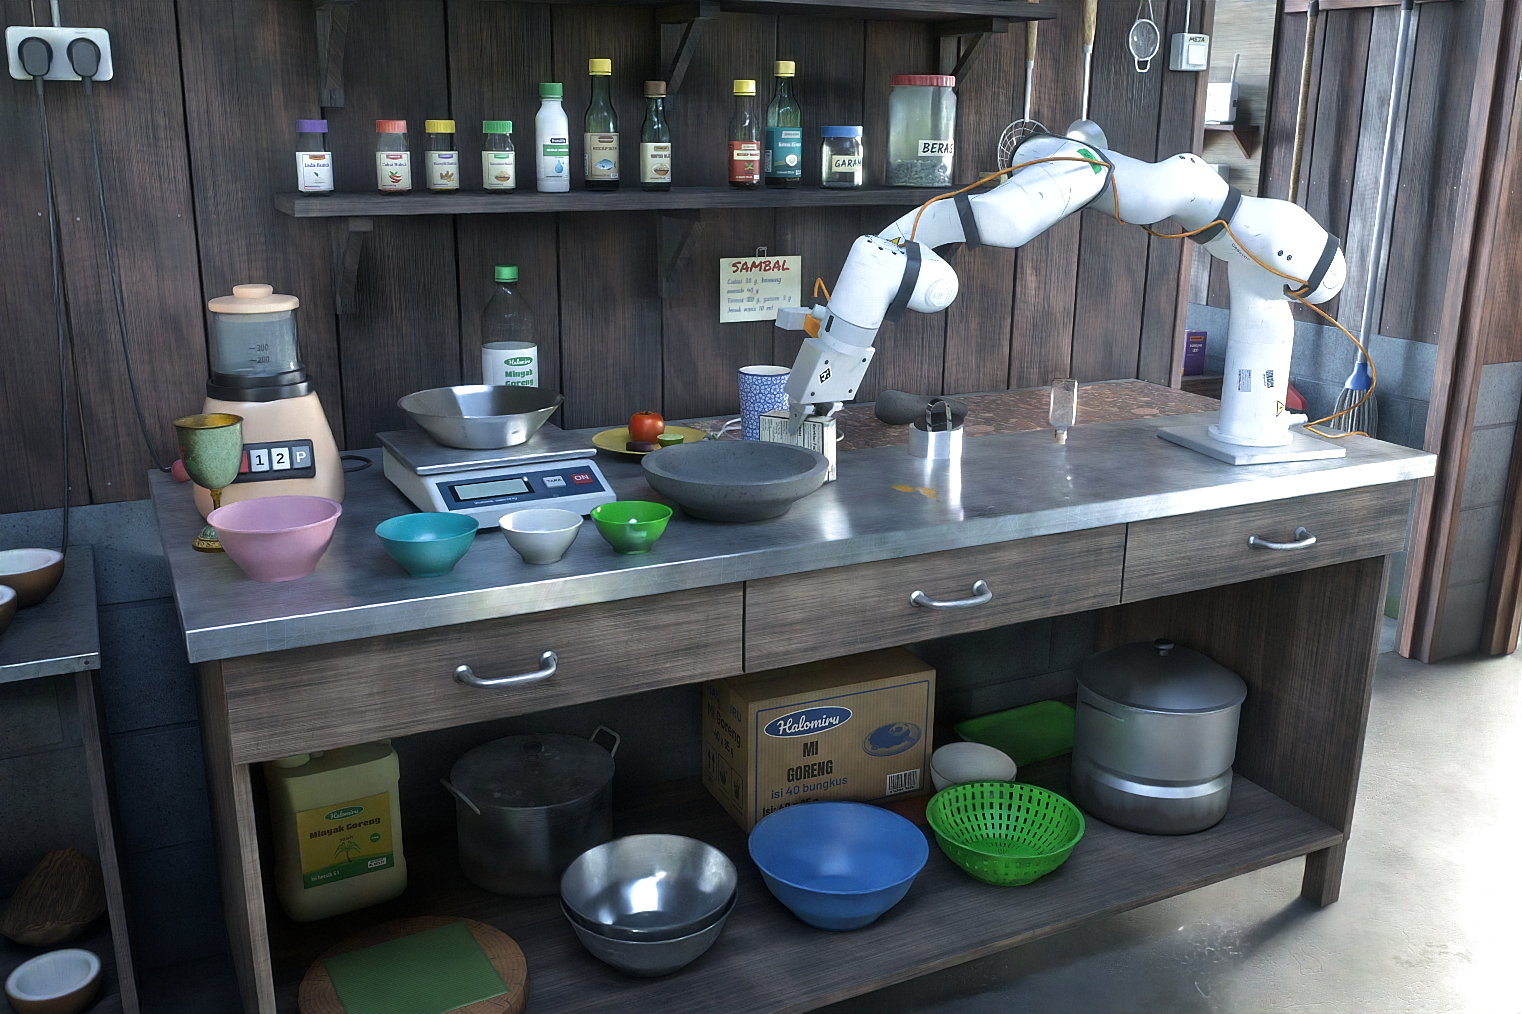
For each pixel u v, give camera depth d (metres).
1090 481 1.895
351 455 1.971
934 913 2.029
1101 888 2.099
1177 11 2.510
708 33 2.117
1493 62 3.001
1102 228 2.559
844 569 1.647
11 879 1.962
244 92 1.842
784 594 1.618
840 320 1.760
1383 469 2.031
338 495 1.684
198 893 2.095
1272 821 2.306
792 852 2.112
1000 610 1.775
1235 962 2.144
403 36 1.916
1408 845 2.499
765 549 1.578
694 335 2.237
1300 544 1.939
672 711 2.399
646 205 1.930
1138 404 2.422
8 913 1.842
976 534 1.710
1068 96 2.449
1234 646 2.450
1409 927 2.239
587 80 2.051
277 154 1.881
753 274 2.250
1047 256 2.518
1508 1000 2.048
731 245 2.226
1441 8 3.328
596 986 1.847
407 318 2.019
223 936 2.130
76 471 1.866
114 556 1.916
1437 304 3.439
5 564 1.680
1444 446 3.243
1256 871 2.410
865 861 2.114
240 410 1.619
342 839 1.973
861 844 2.128
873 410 2.343
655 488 1.680
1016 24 2.363
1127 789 2.246
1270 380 2.037
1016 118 2.411
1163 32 2.509
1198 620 2.525
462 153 1.994
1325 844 2.254
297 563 1.438
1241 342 2.041
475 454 1.706
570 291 2.123
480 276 2.053
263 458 1.614
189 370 1.900
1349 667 2.221
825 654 1.667
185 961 2.113
